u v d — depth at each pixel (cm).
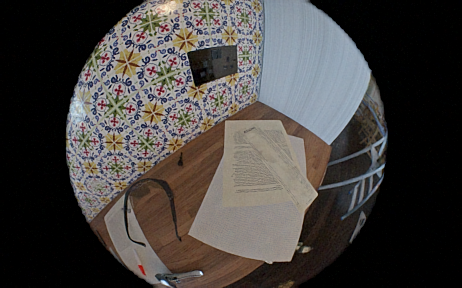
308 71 20.7
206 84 24.1
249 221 17.4
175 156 29.1
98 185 13.2
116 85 10.2
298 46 17.7
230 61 23.1
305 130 31.5
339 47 7.8
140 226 15.5
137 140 19.4
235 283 36.5
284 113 37.6
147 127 19.9
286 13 11.3
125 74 10.4
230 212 19.0
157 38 10.2
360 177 33.8
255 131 32.6
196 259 12.2
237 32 18.2
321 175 20.8
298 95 28.4
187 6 7.8
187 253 13.0
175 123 24.9
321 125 26.5
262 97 42.0
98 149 11.8
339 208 63.5
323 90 20.2
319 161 23.5
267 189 21.3
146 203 19.9
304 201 17.8
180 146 30.7
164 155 28.0
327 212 67.7
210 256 12.8
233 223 17.4
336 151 115.0
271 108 40.5
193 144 31.4
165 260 10.8
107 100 10.1
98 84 6.9
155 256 10.9
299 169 23.0
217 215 18.7
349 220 43.6
